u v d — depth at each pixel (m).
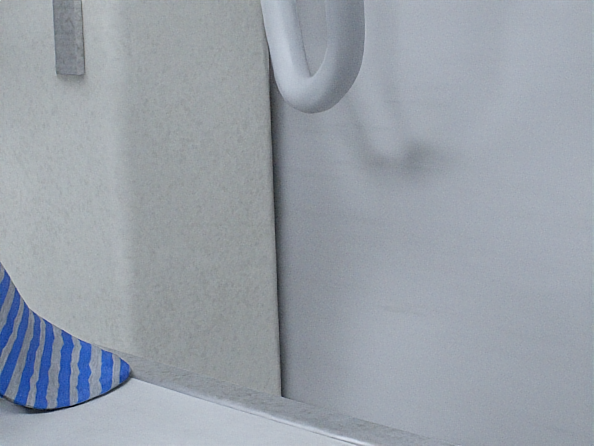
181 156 0.878
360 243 0.925
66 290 0.902
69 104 0.865
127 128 0.842
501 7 0.810
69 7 0.837
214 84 0.892
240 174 0.920
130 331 0.866
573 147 0.792
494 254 0.847
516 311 0.842
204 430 0.633
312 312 0.968
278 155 0.965
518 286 0.838
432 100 0.860
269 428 0.633
